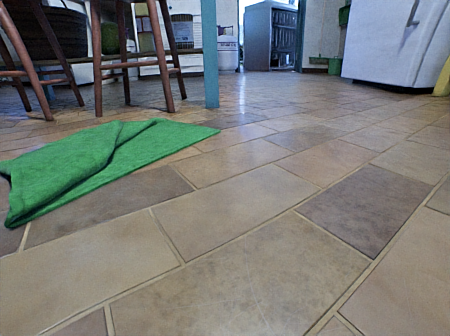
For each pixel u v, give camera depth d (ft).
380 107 2.712
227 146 1.510
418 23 3.423
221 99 3.192
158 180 1.111
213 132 1.744
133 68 7.642
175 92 4.090
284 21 9.561
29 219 0.814
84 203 0.930
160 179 1.120
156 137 1.675
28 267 0.619
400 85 3.839
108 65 2.318
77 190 1.001
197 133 1.733
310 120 2.081
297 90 4.044
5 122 2.530
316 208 0.868
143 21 3.075
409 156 1.291
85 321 0.481
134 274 0.607
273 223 0.801
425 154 1.313
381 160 1.249
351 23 5.047
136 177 1.143
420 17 3.397
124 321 0.482
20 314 0.500
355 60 5.065
